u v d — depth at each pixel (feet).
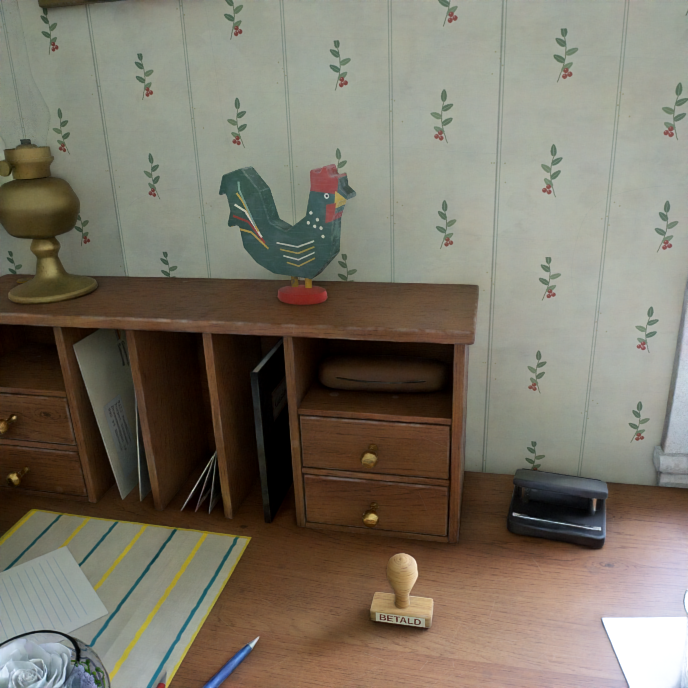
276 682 1.930
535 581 2.297
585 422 2.866
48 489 2.886
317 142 2.685
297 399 2.446
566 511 2.594
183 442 2.955
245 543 2.557
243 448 2.802
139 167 2.897
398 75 2.523
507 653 2.000
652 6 2.252
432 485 2.448
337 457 2.486
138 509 2.802
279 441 2.743
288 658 2.015
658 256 2.550
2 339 3.085
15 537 2.632
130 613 2.212
